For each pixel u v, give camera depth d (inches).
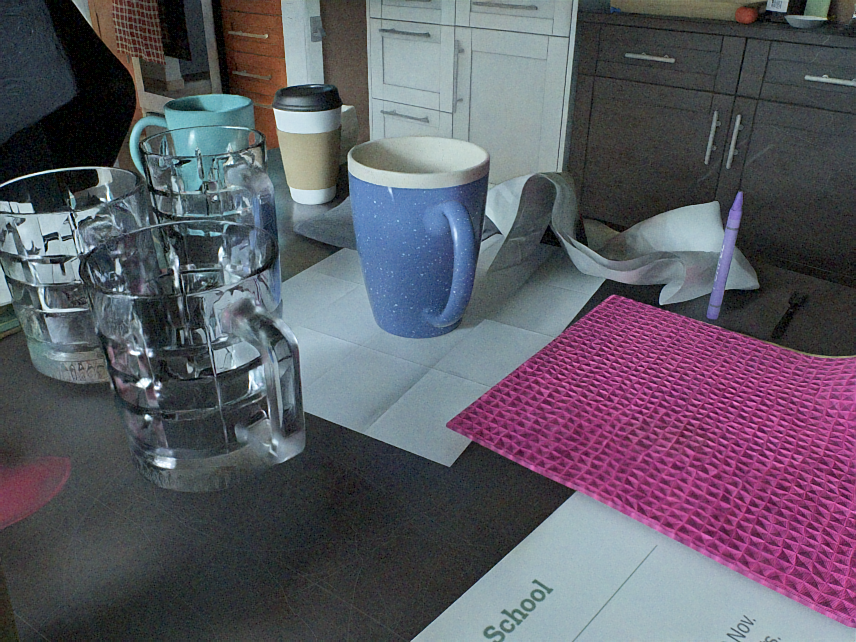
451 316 16.16
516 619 10.63
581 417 14.86
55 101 29.68
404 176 15.43
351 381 16.31
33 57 29.12
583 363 16.75
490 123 98.16
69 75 29.47
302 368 16.77
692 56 76.74
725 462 13.61
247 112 25.34
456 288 15.37
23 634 10.26
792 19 70.75
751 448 14.01
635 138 84.60
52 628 10.37
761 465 13.55
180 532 12.14
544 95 90.69
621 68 82.27
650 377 16.24
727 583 11.25
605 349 17.33
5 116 29.44
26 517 12.37
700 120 78.73
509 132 96.64
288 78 107.72
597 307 19.35
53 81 29.38
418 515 12.59
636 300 20.20
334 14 105.01
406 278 16.80
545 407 15.16
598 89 85.13
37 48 29.05
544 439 14.19
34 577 11.20
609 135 86.68
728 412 15.08
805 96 70.62
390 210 15.92
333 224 24.44
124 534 12.07
